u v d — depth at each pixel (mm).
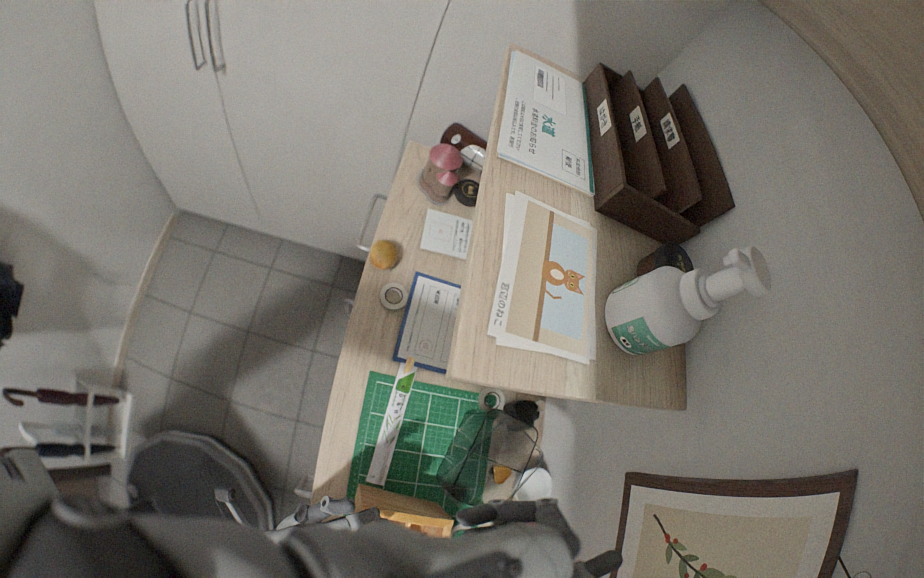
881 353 120
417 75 574
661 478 293
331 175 893
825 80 172
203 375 1051
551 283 292
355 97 632
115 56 356
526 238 298
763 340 247
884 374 112
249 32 453
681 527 241
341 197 992
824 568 77
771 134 262
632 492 321
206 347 1091
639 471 342
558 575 115
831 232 189
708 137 346
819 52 157
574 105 405
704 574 188
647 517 286
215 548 53
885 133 97
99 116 453
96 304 685
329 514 256
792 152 235
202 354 1075
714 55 349
